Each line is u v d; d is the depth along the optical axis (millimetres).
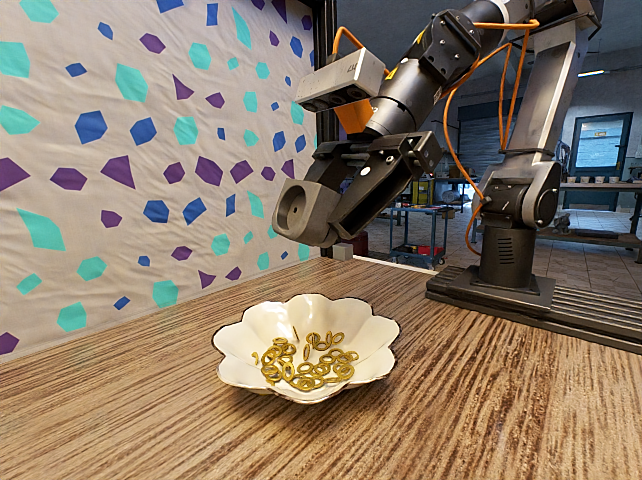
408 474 193
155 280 443
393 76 267
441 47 257
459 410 245
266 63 541
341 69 210
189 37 432
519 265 392
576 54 366
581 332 336
